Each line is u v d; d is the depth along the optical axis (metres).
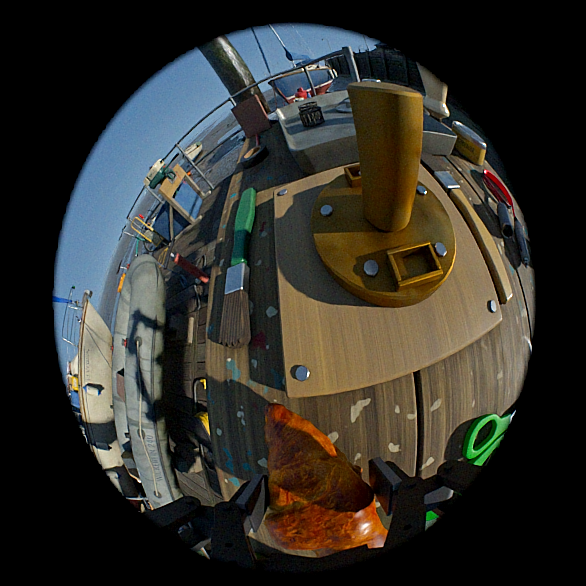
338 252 0.105
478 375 0.062
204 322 1.308
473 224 0.084
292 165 0.220
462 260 0.080
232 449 0.119
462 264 0.080
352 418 0.099
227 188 2.016
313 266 0.127
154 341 0.841
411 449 0.071
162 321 0.974
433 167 0.115
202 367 1.173
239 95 1.142
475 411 0.052
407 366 0.082
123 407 0.809
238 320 0.143
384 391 0.097
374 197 0.080
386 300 0.088
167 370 1.355
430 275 0.071
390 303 0.091
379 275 0.091
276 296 0.153
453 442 0.054
